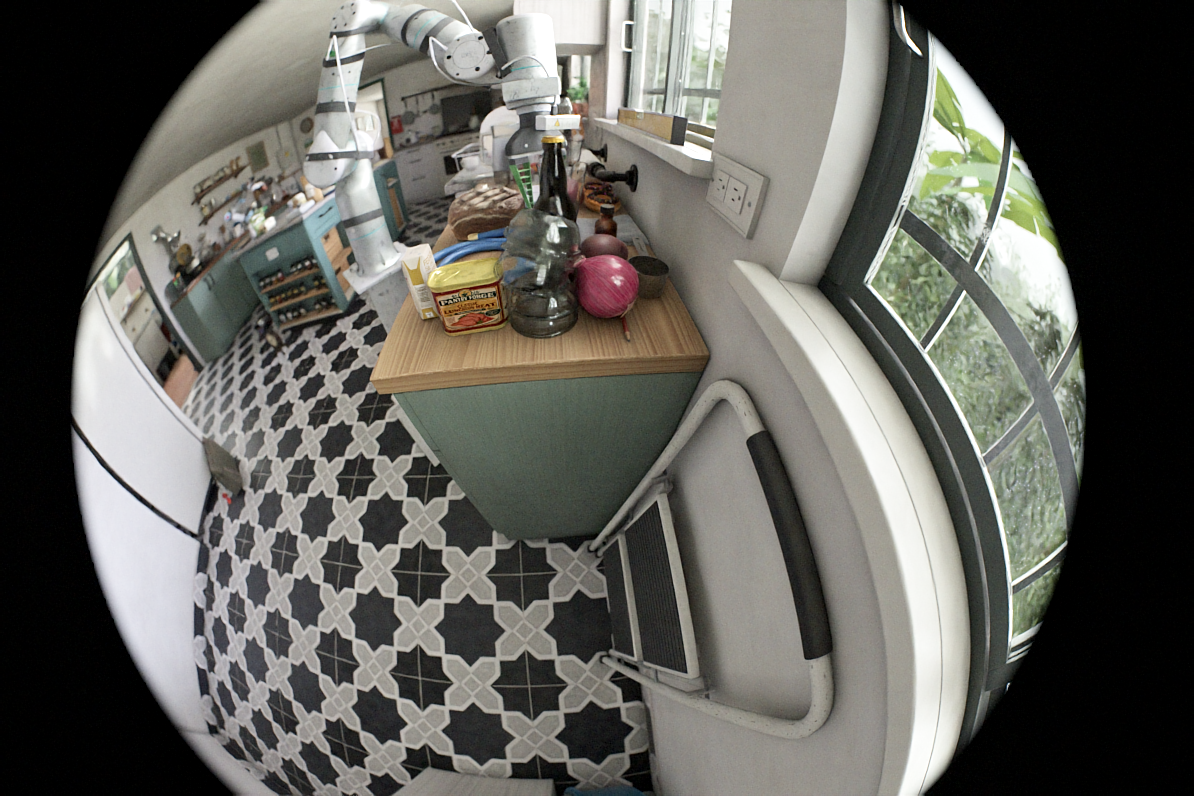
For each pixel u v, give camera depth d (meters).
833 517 0.189
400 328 0.422
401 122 2.779
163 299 0.878
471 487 0.666
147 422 0.452
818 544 0.204
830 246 0.207
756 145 0.212
